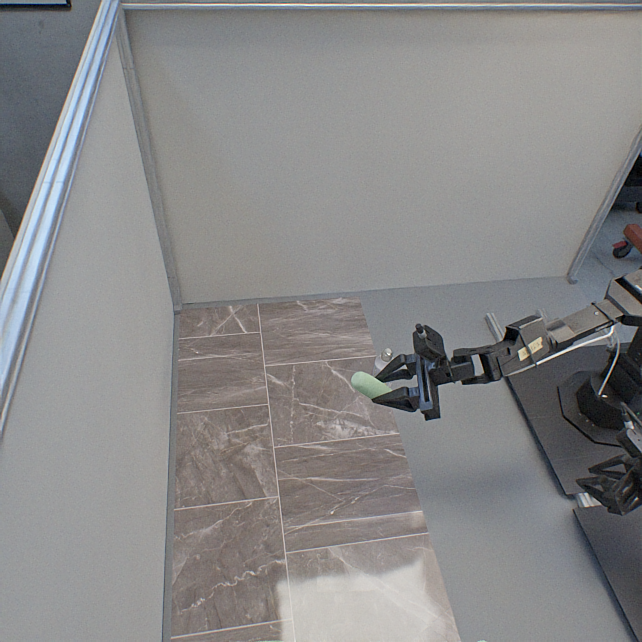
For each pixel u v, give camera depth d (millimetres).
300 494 1109
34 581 431
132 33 972
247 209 1282
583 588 1009
